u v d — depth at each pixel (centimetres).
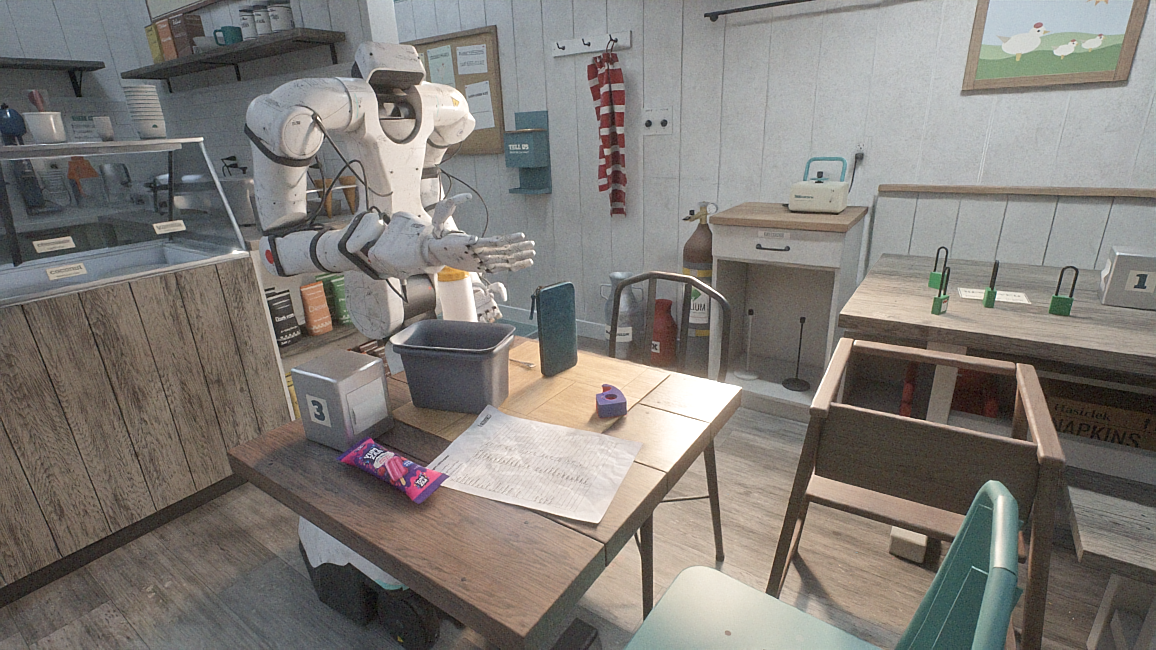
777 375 255.6
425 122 124.7
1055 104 189.8
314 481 83.9
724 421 100.5
